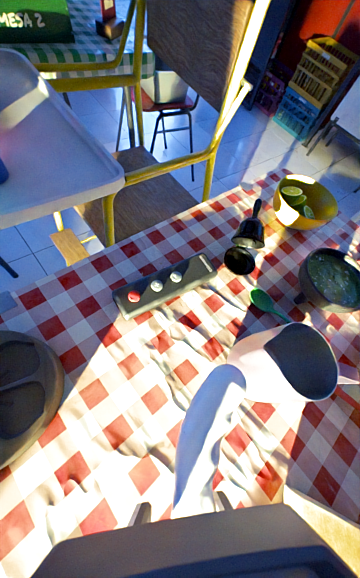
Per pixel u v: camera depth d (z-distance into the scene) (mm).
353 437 278
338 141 2264
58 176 344
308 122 1991
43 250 1105
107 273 310
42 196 322
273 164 1865
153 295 290
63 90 483
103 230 533
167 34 454
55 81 469
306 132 2099
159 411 248
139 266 325
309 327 218
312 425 274
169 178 663
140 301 282
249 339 249
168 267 314
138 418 241
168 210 604
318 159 2042
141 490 216
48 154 360
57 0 507
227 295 333
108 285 302
